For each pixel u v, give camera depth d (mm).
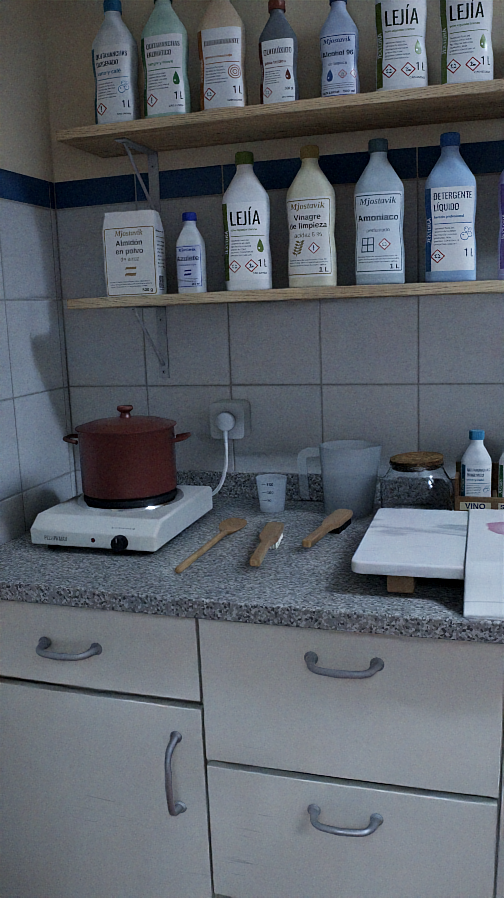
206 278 1524
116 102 1483
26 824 1316
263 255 1455
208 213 1605
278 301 1597
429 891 1108
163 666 1169
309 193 1399
